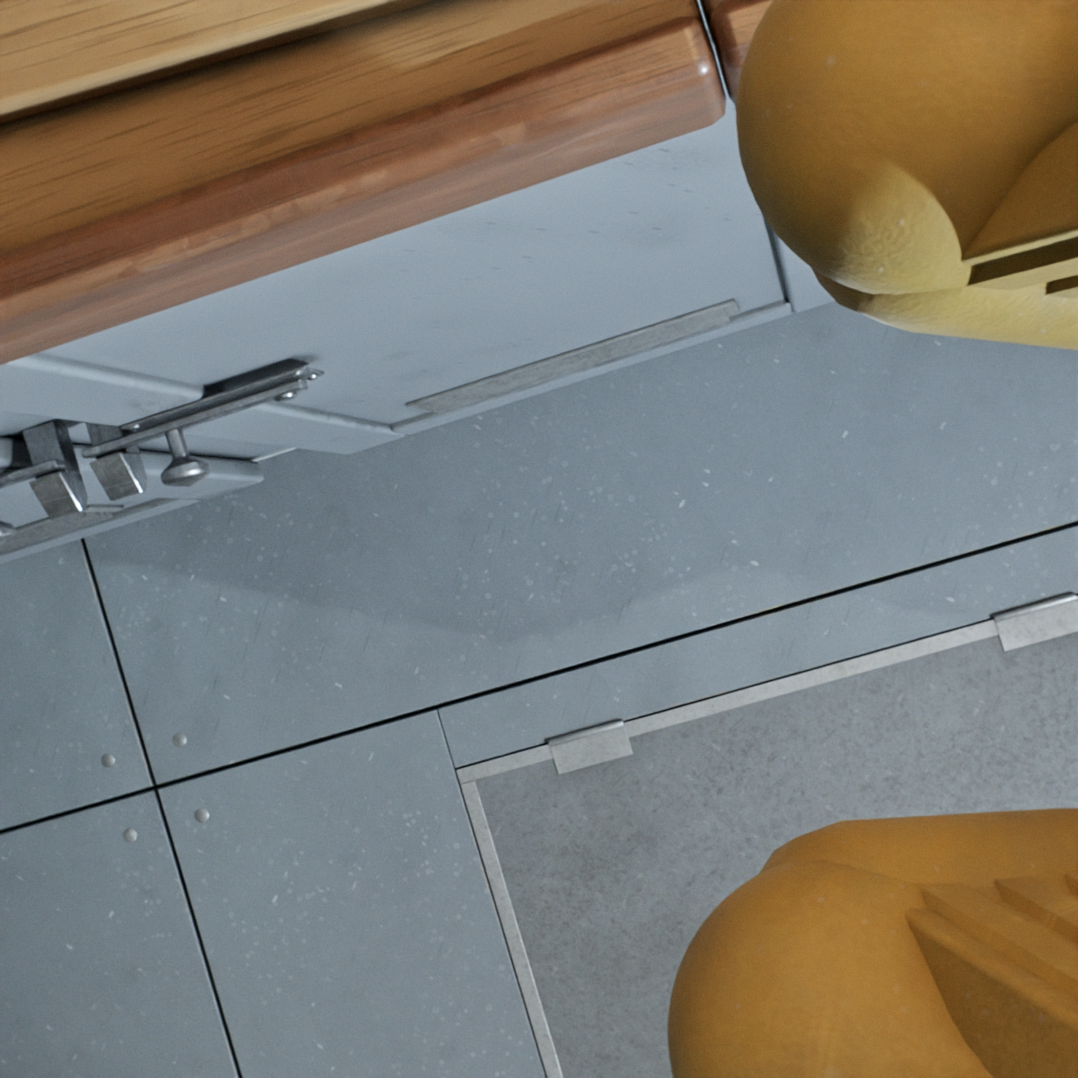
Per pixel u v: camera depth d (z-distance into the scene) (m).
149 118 0.421
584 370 1.203
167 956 1.412
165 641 1.405
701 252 0.903
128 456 0.895
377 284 0.747
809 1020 0.085
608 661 1.345
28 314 0.416
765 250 0.956
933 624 1.303
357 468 1.374
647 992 1.347
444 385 1.113
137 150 0.422
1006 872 0.092
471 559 1.361
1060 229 0.079
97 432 0.899
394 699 1.374
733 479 1.325
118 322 0.451
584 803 1.351
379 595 1.374
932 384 1.299
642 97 0.388
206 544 1.397
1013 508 1.291
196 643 1.401
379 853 1.380
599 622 1.345
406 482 1.368
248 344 0.795
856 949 0.086
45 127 0.426
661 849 1.342
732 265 0.974
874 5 0.081
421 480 1.366
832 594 1.331
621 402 1.338
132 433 0.882
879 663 1.310
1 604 1.428
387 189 0.400
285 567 1.386
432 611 1.367
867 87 0.081
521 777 1.359
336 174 0.397
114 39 0.410
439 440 1.362
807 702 1.320
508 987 1.366
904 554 1.305
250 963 1.400
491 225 0.699
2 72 0.415
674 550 1.334
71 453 0.914
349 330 0.833
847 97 0.081
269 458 1.386
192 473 0.873
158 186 0.421
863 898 0.088
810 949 0.086
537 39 0.405
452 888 1.371
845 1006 0.084
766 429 1.320
